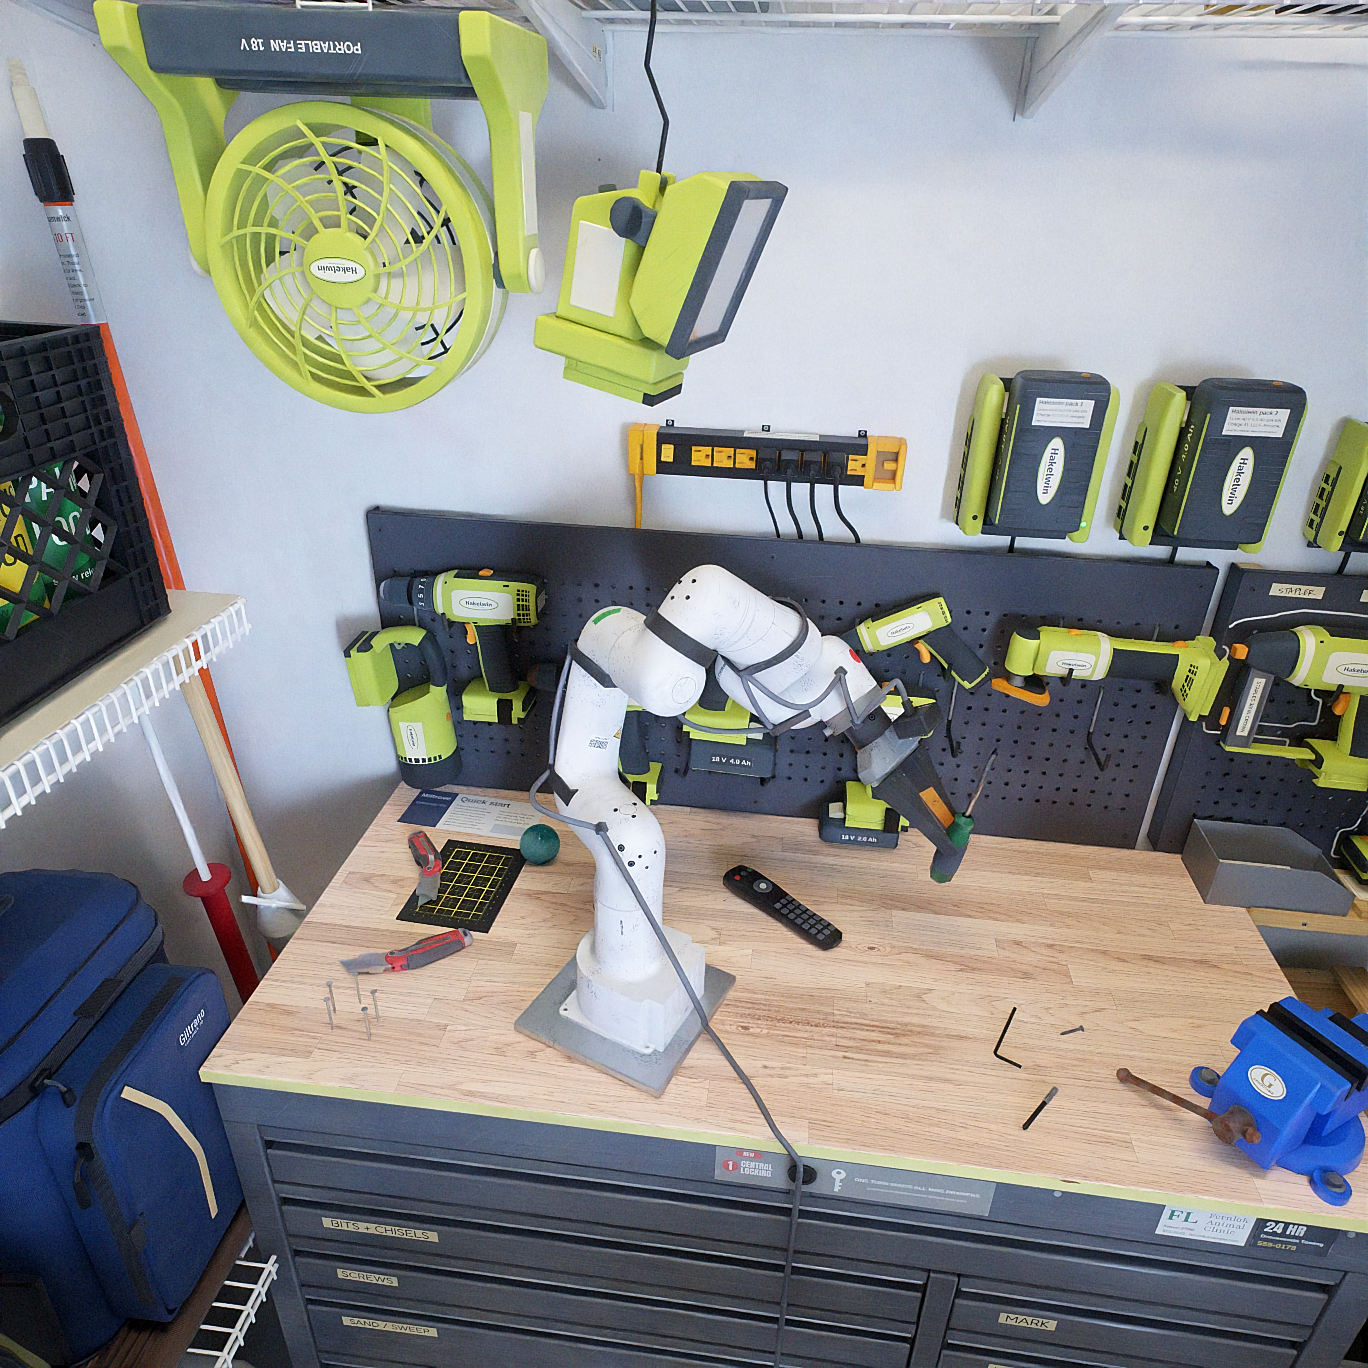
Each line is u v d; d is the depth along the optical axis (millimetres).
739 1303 1194
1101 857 1485
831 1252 1126
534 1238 1190
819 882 1413
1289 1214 990
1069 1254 1084
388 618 1476
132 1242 1011
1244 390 1097
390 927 1306
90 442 846
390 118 811
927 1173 1040
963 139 1132
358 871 1407
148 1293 1068
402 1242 1221
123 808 1487
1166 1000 1230
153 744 1188
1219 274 1165
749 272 880
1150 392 1235
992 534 1275
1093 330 1209
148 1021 1029
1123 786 1457
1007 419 1177
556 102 1165
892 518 1351
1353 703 1291
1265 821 1503
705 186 760
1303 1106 965
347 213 840
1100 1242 1060
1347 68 1061
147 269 1317
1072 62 913
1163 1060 1147
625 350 856
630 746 1461
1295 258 1149
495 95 759
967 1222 1072
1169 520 1199
